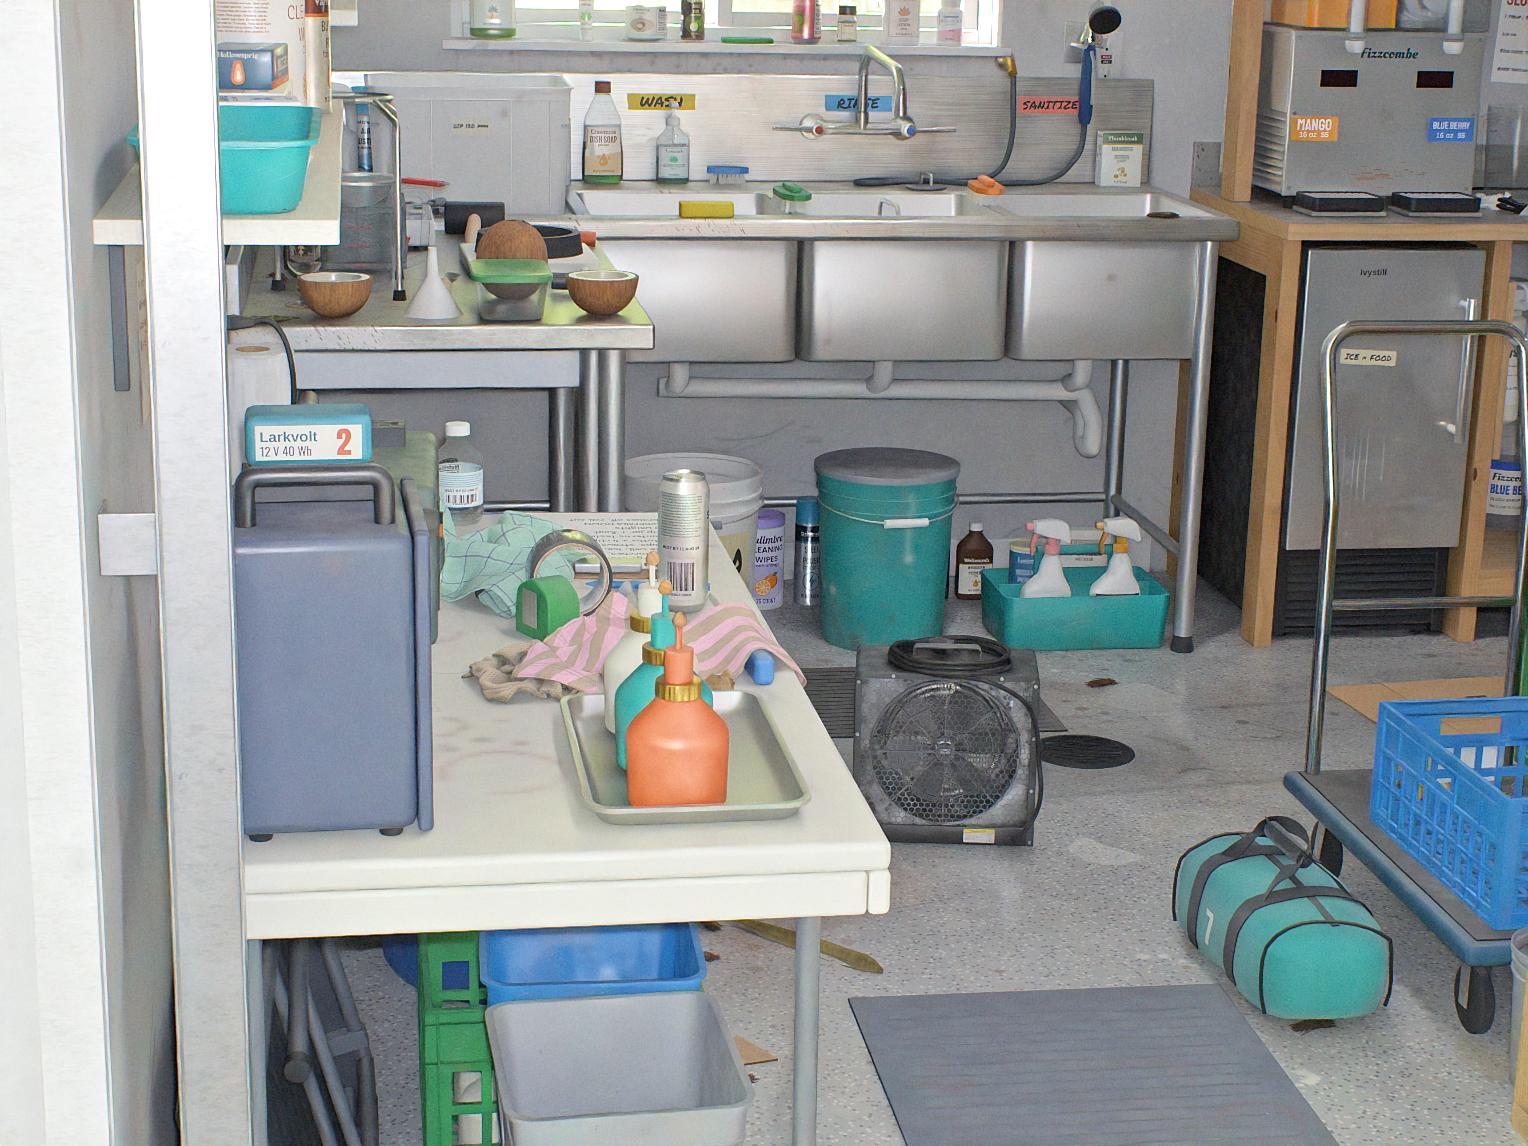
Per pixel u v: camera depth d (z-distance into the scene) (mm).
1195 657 5354
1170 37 5698
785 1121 3303
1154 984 3744
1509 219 5315
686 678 2245
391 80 5212
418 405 5651
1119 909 4017
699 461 5435
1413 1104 3389
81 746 1929
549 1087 2659
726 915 2208
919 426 5843
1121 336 5207
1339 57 5312
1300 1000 3548
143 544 2008
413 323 3776
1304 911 3604
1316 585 5474
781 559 5625
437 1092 3017
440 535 2843
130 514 2001
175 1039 2687
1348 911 3627
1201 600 5788
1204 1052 3515
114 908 2072
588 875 2179
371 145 4962
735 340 5084
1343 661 5350
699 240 4972
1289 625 5482
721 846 2198
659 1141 2426
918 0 5599
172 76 1918
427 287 3835
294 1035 2623
